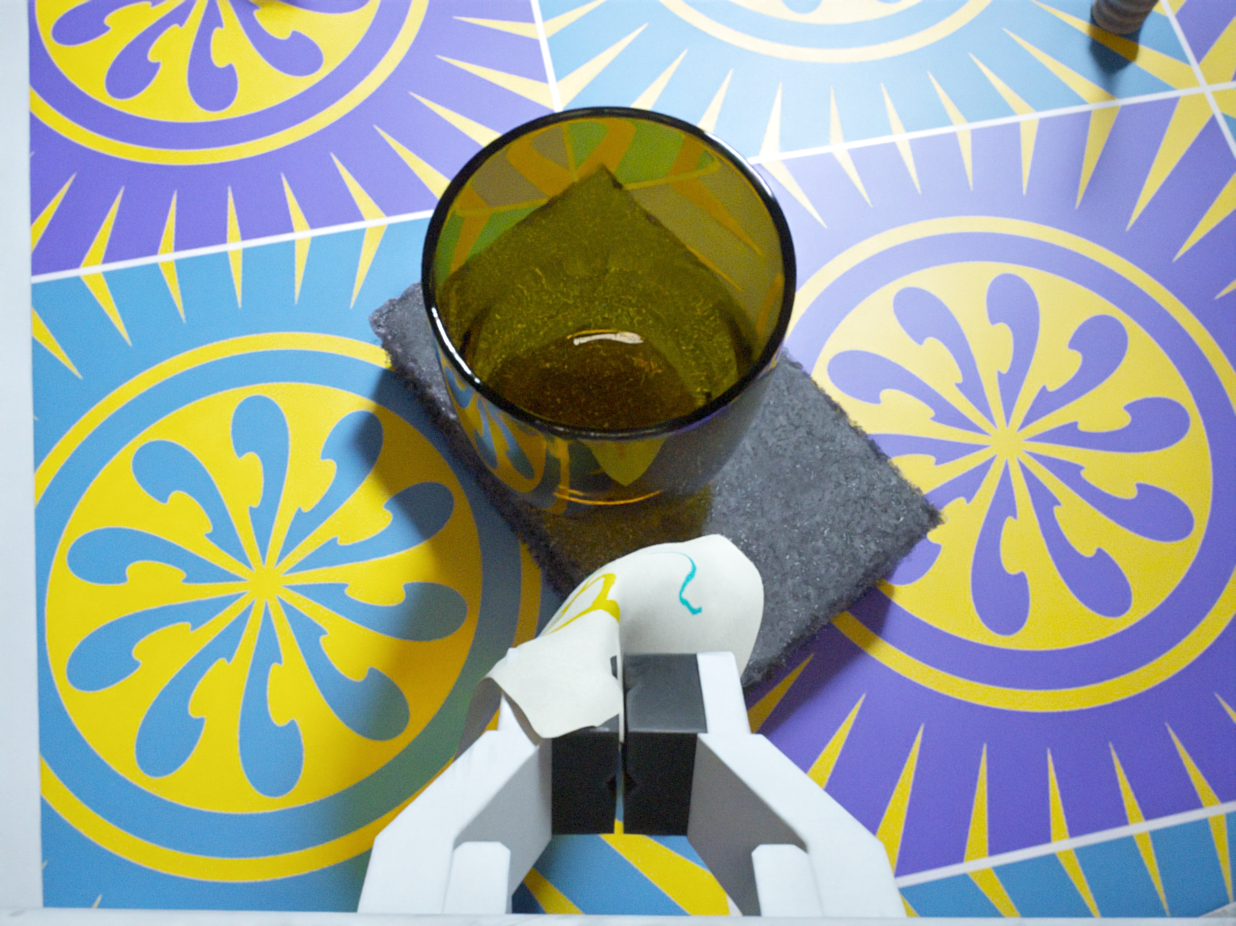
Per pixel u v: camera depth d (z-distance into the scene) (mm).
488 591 294
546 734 109
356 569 295
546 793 115
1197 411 315
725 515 266
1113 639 291
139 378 314
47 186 336
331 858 270
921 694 286
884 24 362
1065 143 347
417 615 291
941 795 277
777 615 257
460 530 299
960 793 277
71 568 294
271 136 343
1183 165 345
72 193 335
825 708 284
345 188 337
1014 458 309
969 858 272
